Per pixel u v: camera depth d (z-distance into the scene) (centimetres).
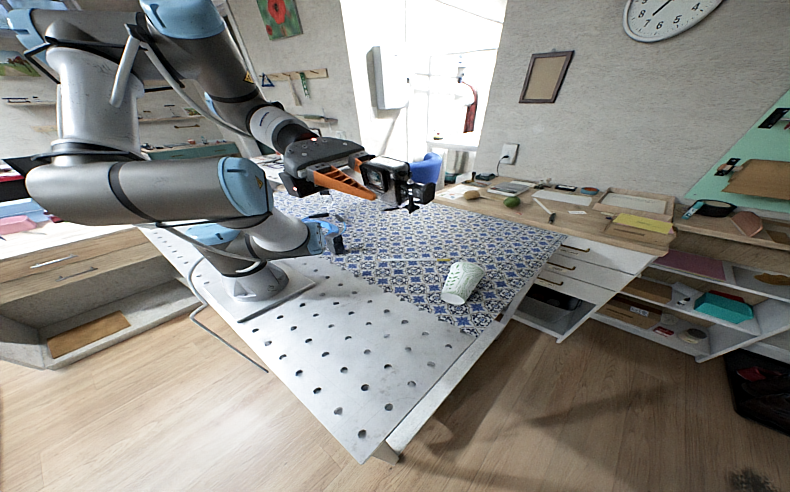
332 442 97.9
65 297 140.1
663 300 116.3
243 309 51.6
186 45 24.9
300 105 211.1
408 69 184.3
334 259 68.7
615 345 134.3
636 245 80.3
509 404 109.3
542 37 101.5
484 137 140.1
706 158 96.6
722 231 87.3
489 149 142.7
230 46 26.7
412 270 64.1
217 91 29.7
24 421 105.2
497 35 249.0
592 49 95.8
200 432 101.2
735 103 84.8
